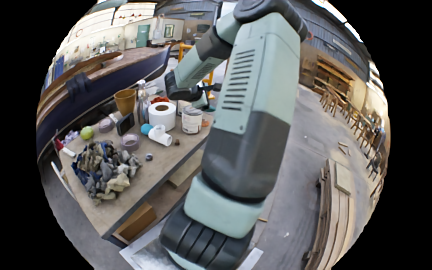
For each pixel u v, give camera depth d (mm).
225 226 151
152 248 265
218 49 262
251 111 139
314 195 1451
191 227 168
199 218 163
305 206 1328
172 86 392
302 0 3902
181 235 162
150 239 459
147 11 7879
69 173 441
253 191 141
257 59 140
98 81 1151
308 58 5976
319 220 1049
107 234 333
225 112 167
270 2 117
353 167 1955
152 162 635
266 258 876
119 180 433
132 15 6714
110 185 418
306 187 1553
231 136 153
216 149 168
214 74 4757
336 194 1082
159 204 793
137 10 7007
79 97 981
